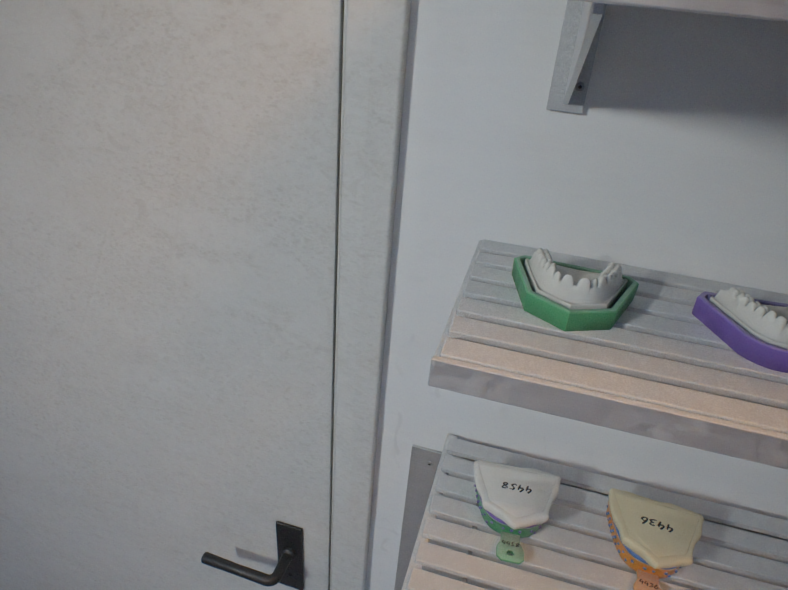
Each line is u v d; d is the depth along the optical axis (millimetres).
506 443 619
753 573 492
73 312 722
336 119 500
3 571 1183
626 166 448
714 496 574
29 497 991
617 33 407
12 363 813
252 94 511
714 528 531
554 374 327
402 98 469
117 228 633
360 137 486
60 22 531
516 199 487
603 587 473
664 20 395
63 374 790
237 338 661
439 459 652
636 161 445
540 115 449
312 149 520
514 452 621
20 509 1023
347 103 478
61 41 540
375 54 449
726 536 524
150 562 976
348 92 473
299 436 711
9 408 873
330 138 510
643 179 449
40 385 819
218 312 650
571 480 573
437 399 616
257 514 816
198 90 524
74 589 1121
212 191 573
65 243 667
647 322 388
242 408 716
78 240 659
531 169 471
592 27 230
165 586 1002
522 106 449
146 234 625
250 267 606
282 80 497
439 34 441
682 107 417
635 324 385
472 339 359
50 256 685
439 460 653
